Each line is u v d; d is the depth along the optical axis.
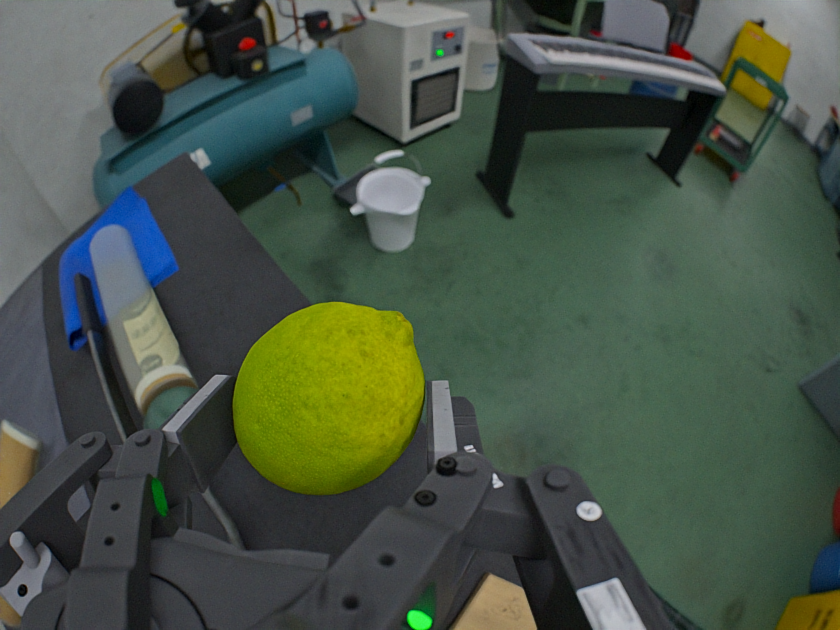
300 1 1.282
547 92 1.249
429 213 1.565
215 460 0.096
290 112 1.191
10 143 0.660
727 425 1.109
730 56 3.489
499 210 1.597
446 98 1.715
